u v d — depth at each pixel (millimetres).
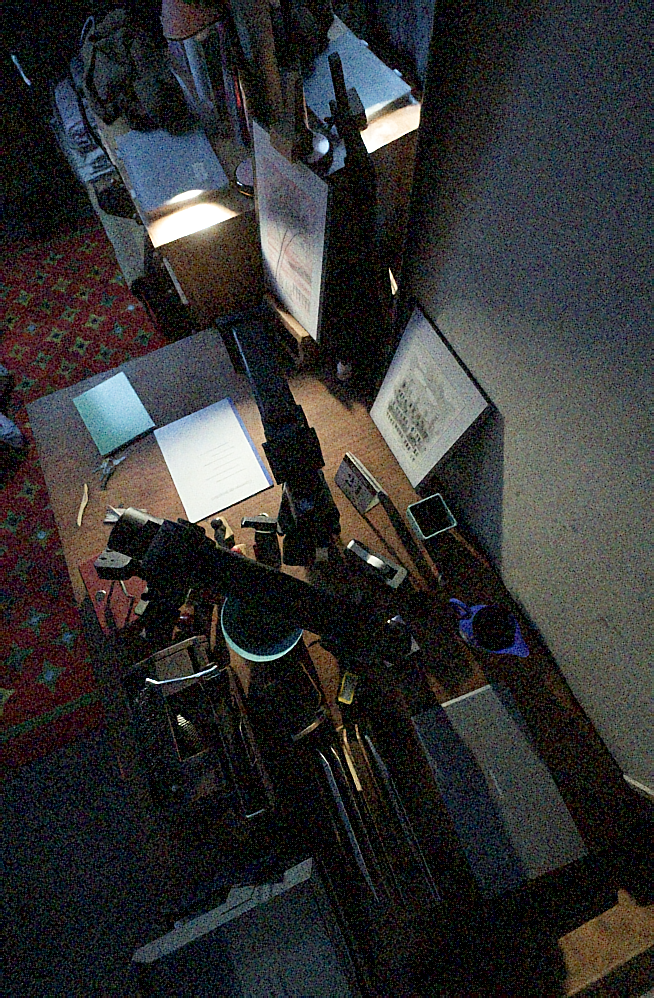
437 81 445
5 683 1554
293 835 736
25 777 1449
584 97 319
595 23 292
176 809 714
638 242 329
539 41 331
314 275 810
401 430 887
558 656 783
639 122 293
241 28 863
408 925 685
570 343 435
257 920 608
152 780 762
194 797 680
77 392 1081
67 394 1081
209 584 400
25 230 2374
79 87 1036
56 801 1419
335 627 417
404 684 805
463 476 822
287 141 638
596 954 617
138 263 1697
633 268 341
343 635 417
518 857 688
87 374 2006
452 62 417
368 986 625
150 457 1005
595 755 748
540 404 519
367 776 748
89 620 883
